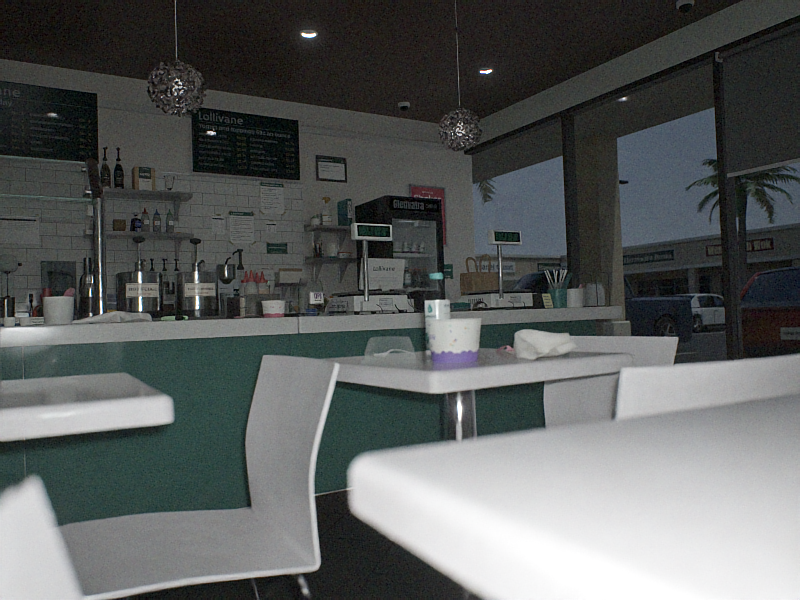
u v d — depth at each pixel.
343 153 6.238
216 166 5.536
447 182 6.856
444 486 0.386
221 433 2.613
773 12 4.122
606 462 0.432
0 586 0.260
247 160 5.679
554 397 1.976
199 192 5.513
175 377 2.531
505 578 0.307
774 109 4.106
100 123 5.140
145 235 5.044
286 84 5.537
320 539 2.523
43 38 4.495
